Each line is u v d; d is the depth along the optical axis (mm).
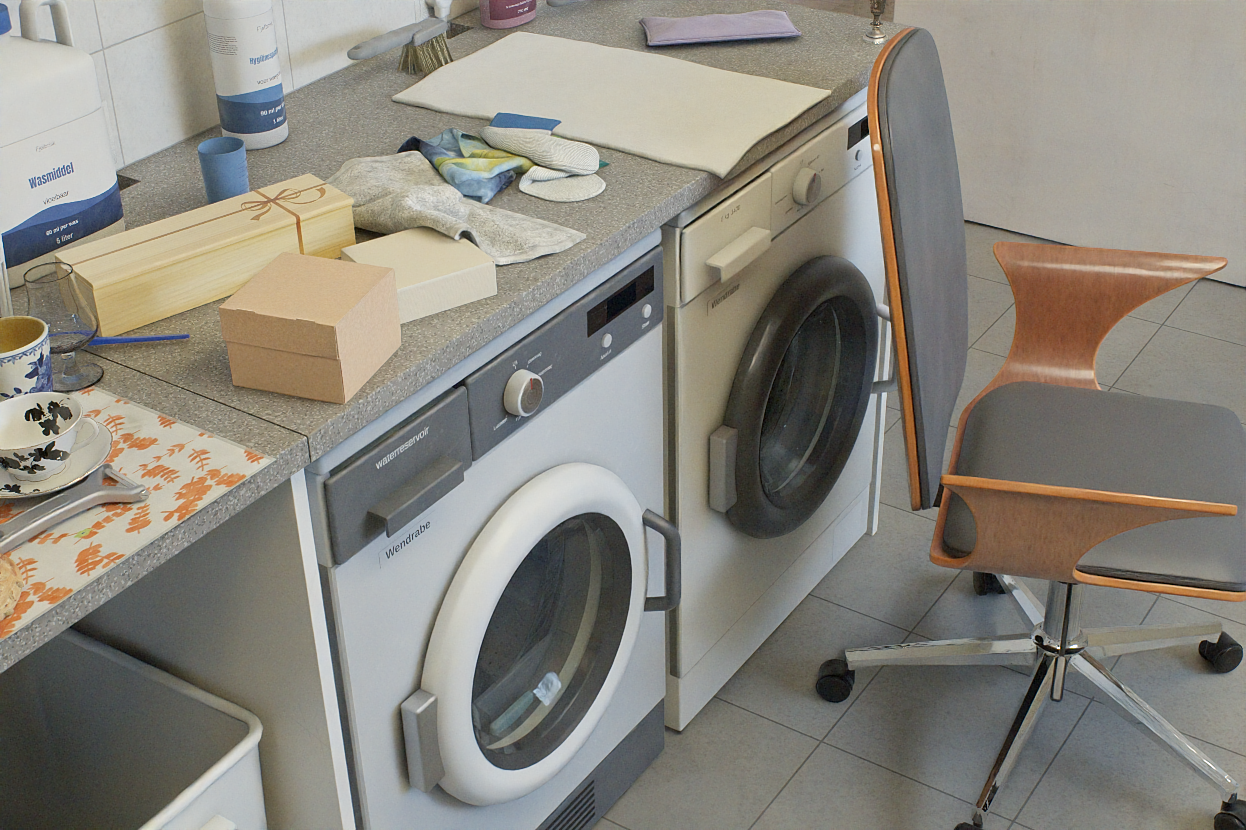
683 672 2432
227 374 1641
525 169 2028
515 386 1823
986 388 2503
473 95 2251
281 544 1629
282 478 1530
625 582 2126
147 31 2053
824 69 2319
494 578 1844
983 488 1956
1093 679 2387
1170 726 2329
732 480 2317
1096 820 2340
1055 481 2232
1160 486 2210
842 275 2398
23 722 2011
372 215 1859
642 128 2141
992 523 2021
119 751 1954
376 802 1852
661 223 1973
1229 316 3563
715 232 2127
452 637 1830
